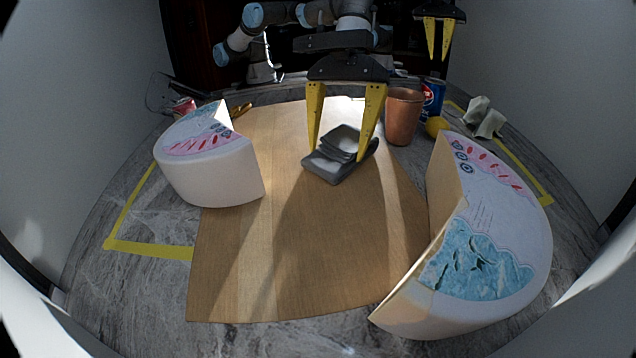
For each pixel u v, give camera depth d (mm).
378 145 415
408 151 404
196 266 227
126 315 151
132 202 322
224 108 412
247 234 268
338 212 293
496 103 569
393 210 289
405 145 418
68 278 147
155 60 559
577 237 182
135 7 343
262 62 692
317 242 257
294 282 217
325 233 267
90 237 238
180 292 199
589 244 158
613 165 130
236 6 6184
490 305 88
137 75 474
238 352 153
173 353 135
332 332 175
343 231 268
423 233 256
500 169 195
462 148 224
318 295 205
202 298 194
